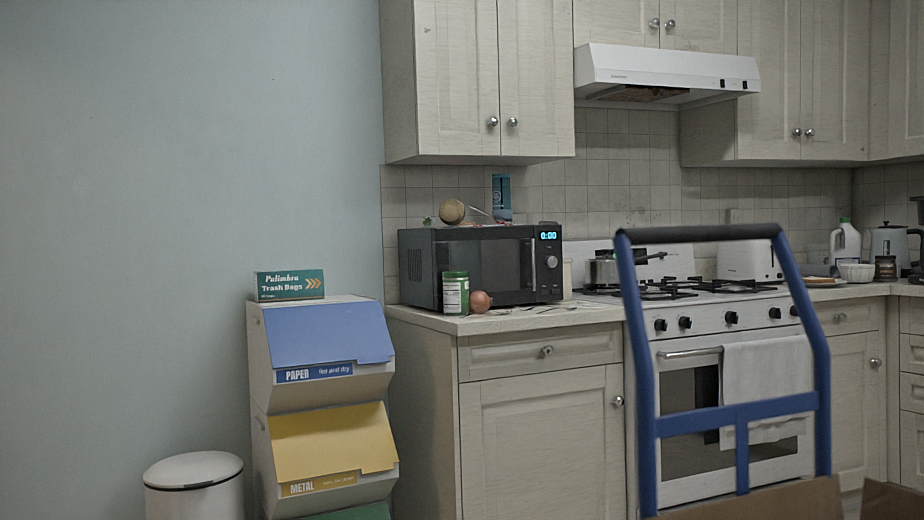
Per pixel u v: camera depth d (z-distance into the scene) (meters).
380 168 2.596
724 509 1.030
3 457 2.153
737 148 2.878
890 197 3.459
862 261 3.442
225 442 2.413
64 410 2.213
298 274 2.340
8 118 2.127
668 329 2.345
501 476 2.193
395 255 2.632
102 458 2.261
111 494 2.276
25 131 2.145
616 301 2.449
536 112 2.487
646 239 1.049
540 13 2.479
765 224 1.152
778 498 1.076
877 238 3.138
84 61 2.203
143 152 2.278
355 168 2.565
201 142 2.348
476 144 2.394
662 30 2.698
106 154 2.235
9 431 2.156
